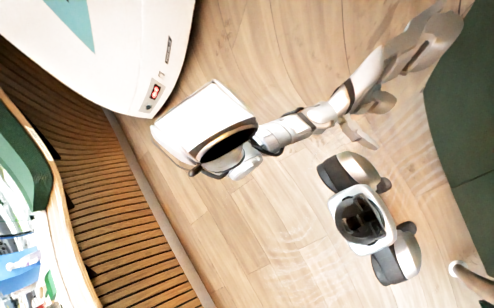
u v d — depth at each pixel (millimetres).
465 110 528
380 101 357
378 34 743
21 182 973
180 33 996
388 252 448
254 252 1472
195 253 1717
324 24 801
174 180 1577
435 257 888
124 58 970
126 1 892
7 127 820
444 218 795
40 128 1165
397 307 1116
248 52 949
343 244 1174
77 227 1230
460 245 796
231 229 1496
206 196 1497
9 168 979
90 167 1354
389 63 311
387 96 357
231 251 1555
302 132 333
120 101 1092
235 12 943
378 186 903
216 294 1749
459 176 611
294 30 846
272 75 925
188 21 987
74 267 955
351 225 365
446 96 573
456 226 781
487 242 626
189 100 147
